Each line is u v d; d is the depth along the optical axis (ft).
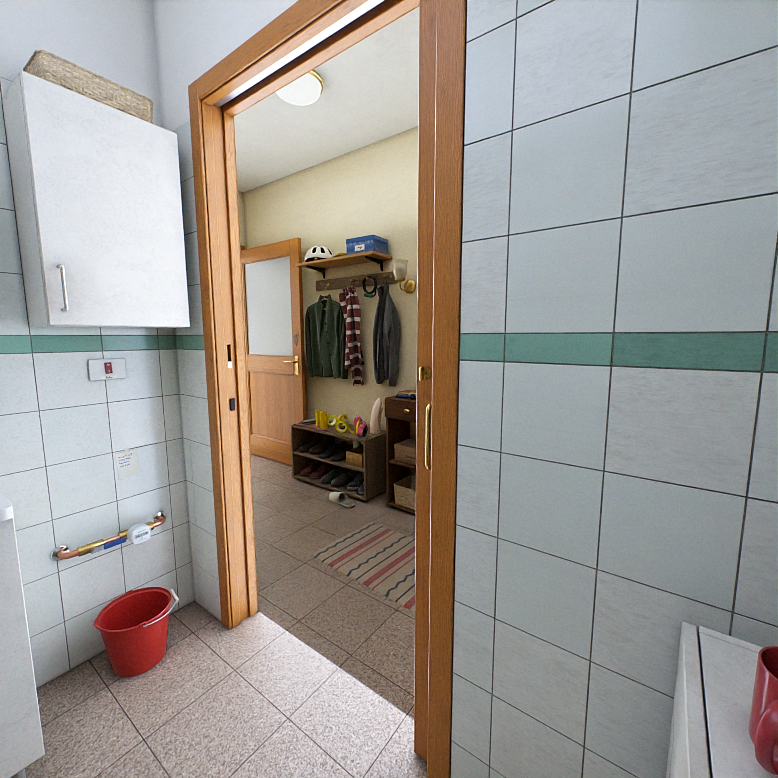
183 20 4.592
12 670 3.199
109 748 3.842
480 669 3.044
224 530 5.203
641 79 2.067
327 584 6.370
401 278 8.892
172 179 4.556
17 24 3.990
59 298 3.798
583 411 2.406
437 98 2.751
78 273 3.905
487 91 2.552
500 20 2.459
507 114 2.492
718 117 1.903
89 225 3.948
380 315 9.573
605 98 2.171
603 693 2.509
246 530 5.465
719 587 2.093
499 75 2.497
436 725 3.351
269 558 7.118
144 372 5.175
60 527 4.565
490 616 2.948
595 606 2.483
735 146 1.878
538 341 2.523
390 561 6.989
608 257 2.242
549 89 2.333
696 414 2.075
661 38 2.001
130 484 5.137
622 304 2.224
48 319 3.764
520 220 2.513
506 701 2.937
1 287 4.018
